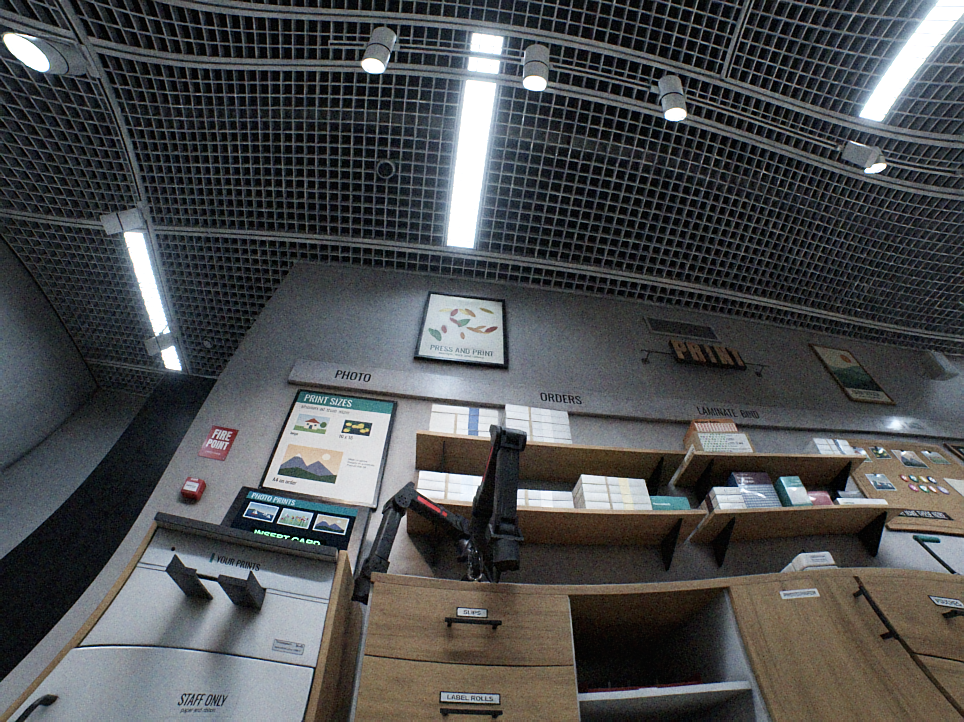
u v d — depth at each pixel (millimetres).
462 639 943
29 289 3404
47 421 3672
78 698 795
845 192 3033
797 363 3353
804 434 2667
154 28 2383
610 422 2541
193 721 781
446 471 2115
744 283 3545
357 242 3348
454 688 847
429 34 3035
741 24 1820
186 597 970
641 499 1858
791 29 2381
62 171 2861
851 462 2186
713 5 2849
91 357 3988
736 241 3317
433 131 2997
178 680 825
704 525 1871
